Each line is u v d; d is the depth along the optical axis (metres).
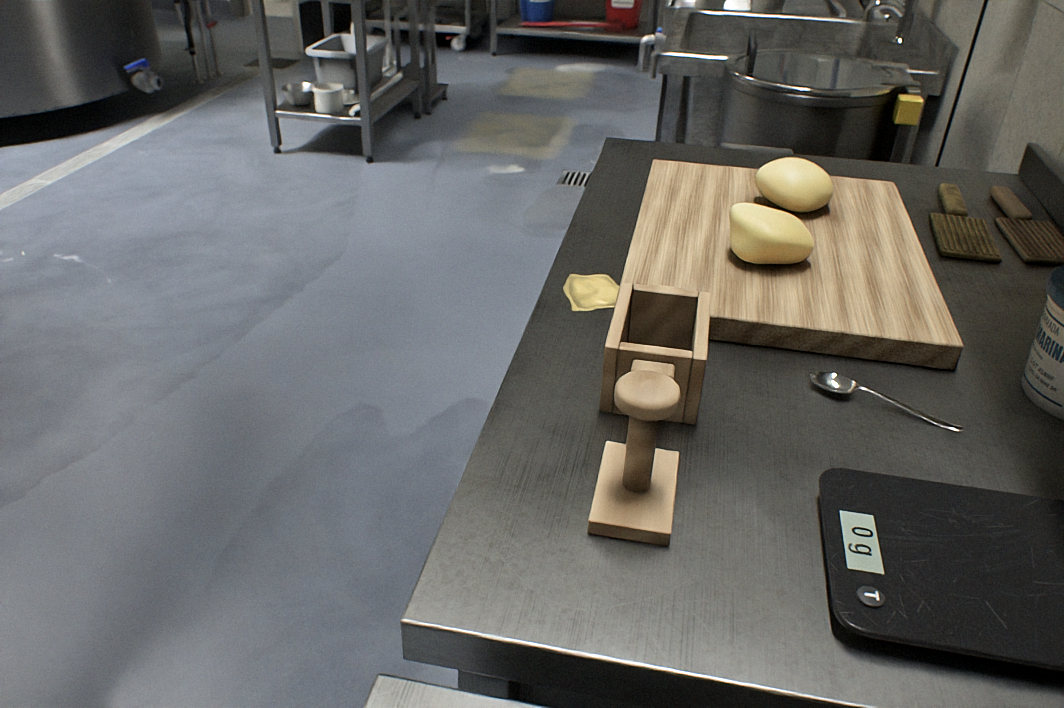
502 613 0.579
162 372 2.428
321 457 2.127
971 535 0.628
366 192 3.614
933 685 0.539
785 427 0.765
